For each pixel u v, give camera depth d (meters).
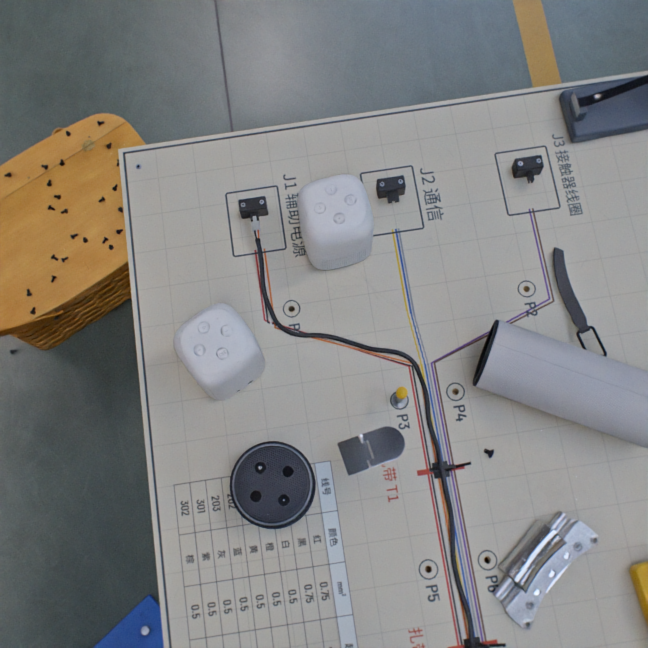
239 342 0.964
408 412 1.049
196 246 1.112
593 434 1.037
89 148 1.799
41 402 1.929
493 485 1.024
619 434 0.985
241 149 1.146
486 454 1.034
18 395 1.934
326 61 2.136
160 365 1.072
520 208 1.115
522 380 0.979
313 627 0.987
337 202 1.003
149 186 1.135
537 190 1.121
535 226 1.108
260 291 1.094
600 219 1.108
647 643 0.974
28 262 1.738
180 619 0.993
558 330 1.071
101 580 1.826
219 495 1.029
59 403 1.928
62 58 2.156
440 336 1.073
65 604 1.815
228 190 1.131
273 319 1.078
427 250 1.103
